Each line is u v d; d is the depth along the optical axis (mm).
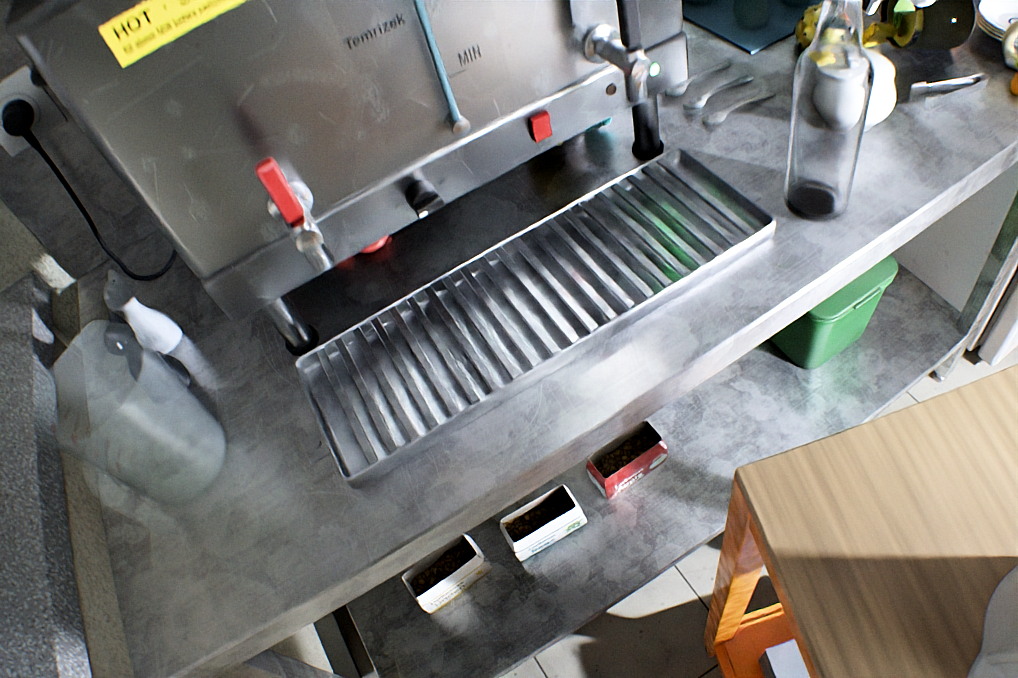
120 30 365
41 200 729
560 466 570
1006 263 1059
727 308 594
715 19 877
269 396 637
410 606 1140
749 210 645
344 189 537
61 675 447
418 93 513
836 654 450
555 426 558
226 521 562
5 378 666
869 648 446
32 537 529
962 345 1260
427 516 532
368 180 543
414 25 471
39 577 503
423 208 560
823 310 1097
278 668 663
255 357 671
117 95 391
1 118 638
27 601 490
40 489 564
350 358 616
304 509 556
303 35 434
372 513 542
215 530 559
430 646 1091
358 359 636
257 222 514
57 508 576
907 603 458
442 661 1072
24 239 754
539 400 576
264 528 552
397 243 728
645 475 1201
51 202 738
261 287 557
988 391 542
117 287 624
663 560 1106
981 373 1381
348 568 517
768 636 1040
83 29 352
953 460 514
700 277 607
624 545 1135
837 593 476
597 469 1188
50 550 528
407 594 1154
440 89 520
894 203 628
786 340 1250
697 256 608
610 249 656
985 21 747
